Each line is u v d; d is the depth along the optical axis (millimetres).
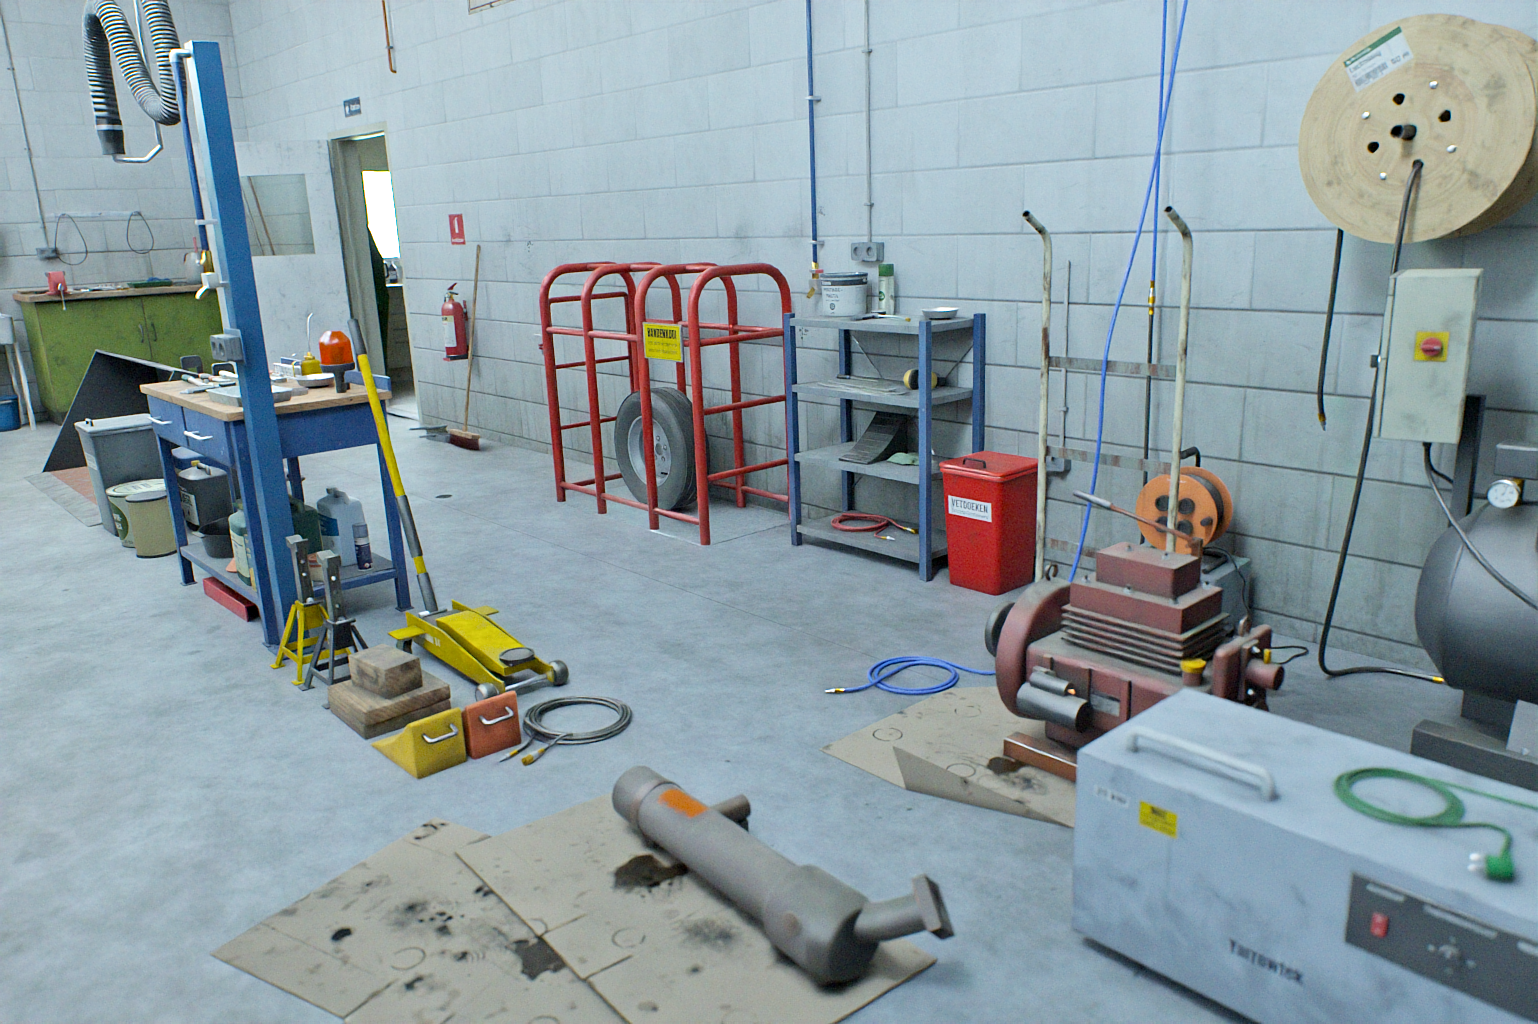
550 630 4083
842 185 4843
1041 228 3330
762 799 2850
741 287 5464
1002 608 3609
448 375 7988
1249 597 3840
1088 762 2112
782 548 4972
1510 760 2723
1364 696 3300
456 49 7005
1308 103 3055
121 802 2958
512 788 2953
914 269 4641
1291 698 3305
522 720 3354
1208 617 2732
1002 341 4386
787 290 5103
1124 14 3754
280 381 4429
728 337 4934
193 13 9511
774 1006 2087
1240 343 3686
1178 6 3615
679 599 4361
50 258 9129
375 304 9122
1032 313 4258
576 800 2880
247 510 3898
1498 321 3132
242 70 9740
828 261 4996
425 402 8358
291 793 2971
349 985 2200
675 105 5557
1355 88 2961
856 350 4978
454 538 5329
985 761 2993
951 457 4696
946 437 4694
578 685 3591
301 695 3595
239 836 2769
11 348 9056
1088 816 2137
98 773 3123
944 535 4720
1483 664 2725
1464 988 1675
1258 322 3628
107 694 3661
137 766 3156
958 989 2132
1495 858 1675
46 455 7772
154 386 4515
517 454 7203
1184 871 2003
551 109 6364
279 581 3869
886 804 2803
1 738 3367
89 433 5405
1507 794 1916
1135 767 2055
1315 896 1827
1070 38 3916
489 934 2341
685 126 5533
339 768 3099
